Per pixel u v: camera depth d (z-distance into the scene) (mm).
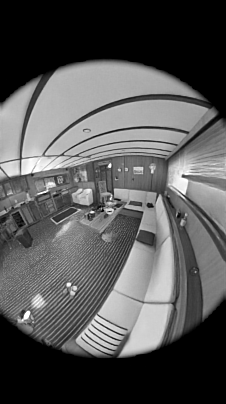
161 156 1547
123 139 972
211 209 279
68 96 166
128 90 145
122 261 1203
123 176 2596
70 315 419
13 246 1281
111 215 1292
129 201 2686
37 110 179
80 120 444
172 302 181
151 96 143
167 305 176
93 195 3795
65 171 3567
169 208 1003
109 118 461
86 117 413
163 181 1936
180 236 532
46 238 1754
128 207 2377
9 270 674
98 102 260
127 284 585
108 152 1865
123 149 1557
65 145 1005
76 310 496
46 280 808
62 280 873
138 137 823
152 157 1810
